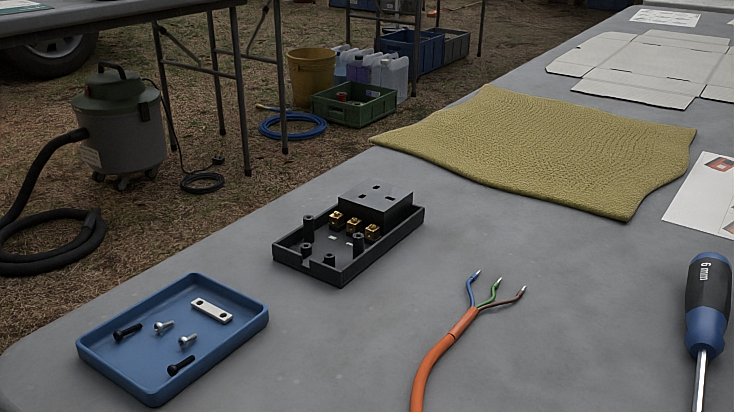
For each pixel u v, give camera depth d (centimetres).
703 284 40.3
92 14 156.8
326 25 514.4
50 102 318.7
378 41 360.7
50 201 215.7
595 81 94.0
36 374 36.0
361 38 468.8
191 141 269.0
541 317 41.4
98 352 37.4
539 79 95.8
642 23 140.5
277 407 33.9
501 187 59.1
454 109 79.8
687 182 61.2
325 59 299.3
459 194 58.4
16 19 141.4
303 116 293.3
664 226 53.0
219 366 36.8
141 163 218.4
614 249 49.5
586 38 124.5
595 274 46.2
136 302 42.5
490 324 40.6
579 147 68.7
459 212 55.1
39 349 38.0
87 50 369.5
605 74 97.8
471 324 40.6
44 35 151.2
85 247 181.2
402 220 52.0
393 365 37.0
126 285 44.4
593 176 61.5
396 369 36.7
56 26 150.0
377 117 292.8
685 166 63.3
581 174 61.7
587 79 95.1
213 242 50.0
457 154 66.3
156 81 355.5
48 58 350.8
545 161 65.0
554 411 33.8
